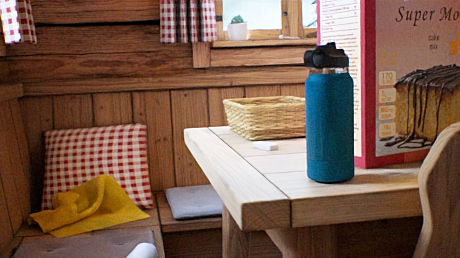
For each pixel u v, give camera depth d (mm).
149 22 2155
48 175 1838
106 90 2020
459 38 978
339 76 792
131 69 2081
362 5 872
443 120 980
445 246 730
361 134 904
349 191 761
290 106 1245
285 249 870
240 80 2100
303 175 876
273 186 809
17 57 2009
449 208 714
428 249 727
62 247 1408
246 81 2105
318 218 747
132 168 1870
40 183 2005
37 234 1611
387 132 919
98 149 1890
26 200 1808
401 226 878
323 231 829
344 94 793
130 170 1863
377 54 891
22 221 1708
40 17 2004
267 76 2116
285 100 1504
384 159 922
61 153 1878
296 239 828
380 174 862
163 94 2073
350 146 810
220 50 2112
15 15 1461
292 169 927
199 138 1345
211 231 1723
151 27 2071
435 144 703
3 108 1721
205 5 1972
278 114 1251
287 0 2209
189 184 2095
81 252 1359
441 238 725
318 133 804
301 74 2138
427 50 943
